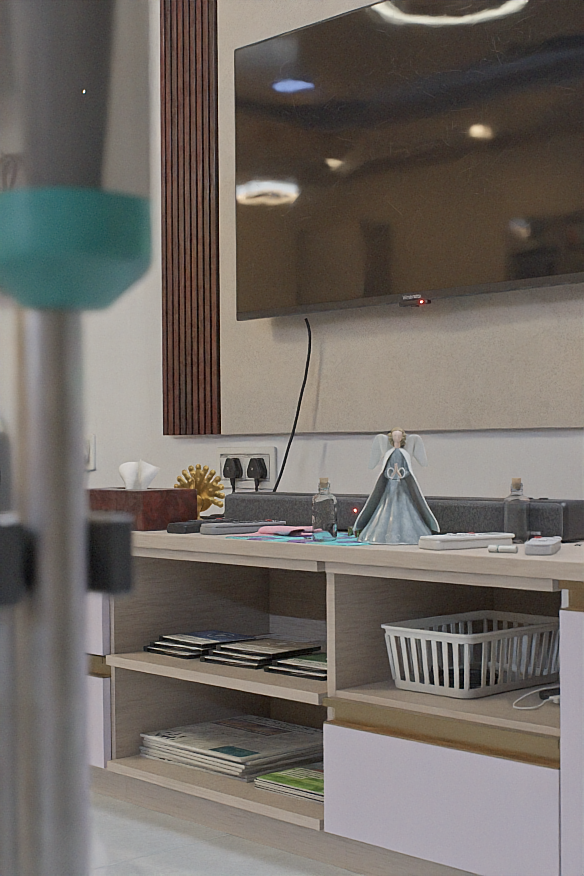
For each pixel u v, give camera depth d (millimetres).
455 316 2472
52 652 639
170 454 3120
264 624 2835
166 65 3080
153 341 3165
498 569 1868
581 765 1783
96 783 2675
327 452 2747
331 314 2705
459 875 2000
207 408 2977
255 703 2816
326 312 2715
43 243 604
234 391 2920
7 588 622
